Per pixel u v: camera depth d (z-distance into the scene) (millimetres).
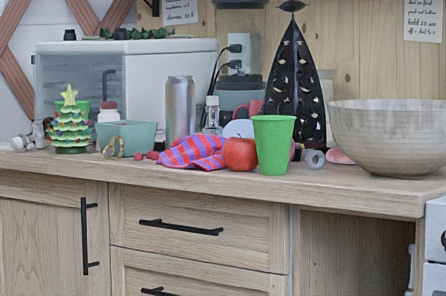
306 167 2081
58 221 2373
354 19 2501
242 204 2020
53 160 2290
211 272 2087
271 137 1951
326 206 1850
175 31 2861
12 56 2999
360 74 2506
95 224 2284
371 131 1857
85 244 2251
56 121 2360
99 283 2295
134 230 2221
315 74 2186
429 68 2387
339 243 2074
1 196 2497
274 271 1987
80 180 2301
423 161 1876
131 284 2244
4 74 3001
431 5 2365
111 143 2227
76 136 2327
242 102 2522
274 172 1968
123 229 2238
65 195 2337
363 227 2138
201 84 2648
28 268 2459
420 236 1781
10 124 3047
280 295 1984
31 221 2434
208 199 2073
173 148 2167
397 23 2428
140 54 2480
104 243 2272
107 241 2265
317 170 2036
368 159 1899
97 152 2365
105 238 2268
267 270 1998
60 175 2281
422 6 2380
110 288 2276
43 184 2381
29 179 2411
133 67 2458
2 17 2970
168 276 2173
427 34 2380
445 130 1850
